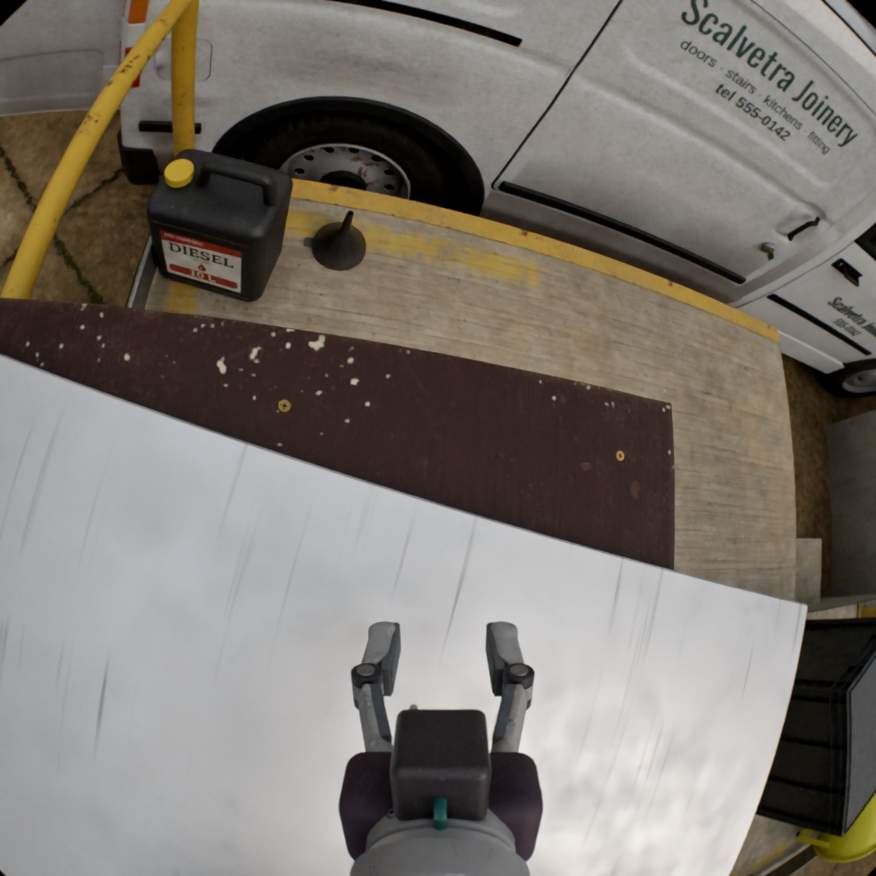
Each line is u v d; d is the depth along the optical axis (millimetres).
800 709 1101
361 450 297
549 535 322
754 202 1329
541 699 285
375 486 280
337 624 260
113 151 1652
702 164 1236
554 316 1342
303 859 223
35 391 229
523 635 289
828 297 1720
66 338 253
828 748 984
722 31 826
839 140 1014
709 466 1424
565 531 326
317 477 271
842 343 2066
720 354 1534
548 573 301
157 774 212
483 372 329
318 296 1156
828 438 2624
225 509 253
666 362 1442
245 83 1063
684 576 332
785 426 1591
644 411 364
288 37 932
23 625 204
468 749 115
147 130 1162
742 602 347
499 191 1499
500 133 1254
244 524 255
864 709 961
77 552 224
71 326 255
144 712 218
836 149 1048
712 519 1392
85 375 254
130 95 1024
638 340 1422
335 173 1492
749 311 1989
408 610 272
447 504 306
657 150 1221
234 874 208
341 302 1170
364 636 263
